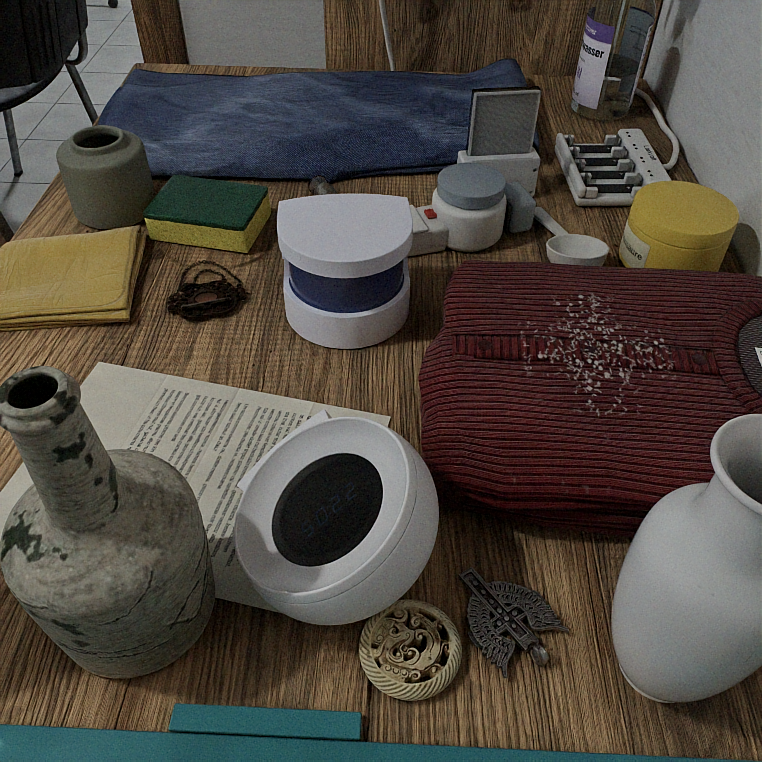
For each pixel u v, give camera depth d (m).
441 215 0.675
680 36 0.880
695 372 0.507
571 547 0.468
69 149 0.679
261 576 0.398
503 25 0.972
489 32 0.979
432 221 0.680
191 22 1.724
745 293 0.573
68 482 0.319
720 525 0.301
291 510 0.425
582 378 0.501
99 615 0.341
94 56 3.211
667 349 0.522
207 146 0.788
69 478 0.318
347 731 0.380
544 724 0.390
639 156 0.769
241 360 0.586
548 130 0.873
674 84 0.894
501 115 0.708
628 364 0.511
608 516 0.453
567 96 0.940
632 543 0.354
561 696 0.401
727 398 0.491
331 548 0.396
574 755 0.375
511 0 0.950
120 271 0.642
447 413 0.486
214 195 0.698
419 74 0.943
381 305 0.582
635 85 0.871
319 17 1.705
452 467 0.455
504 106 0.702
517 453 0.458
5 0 1.659
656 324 0.548
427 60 1.008
